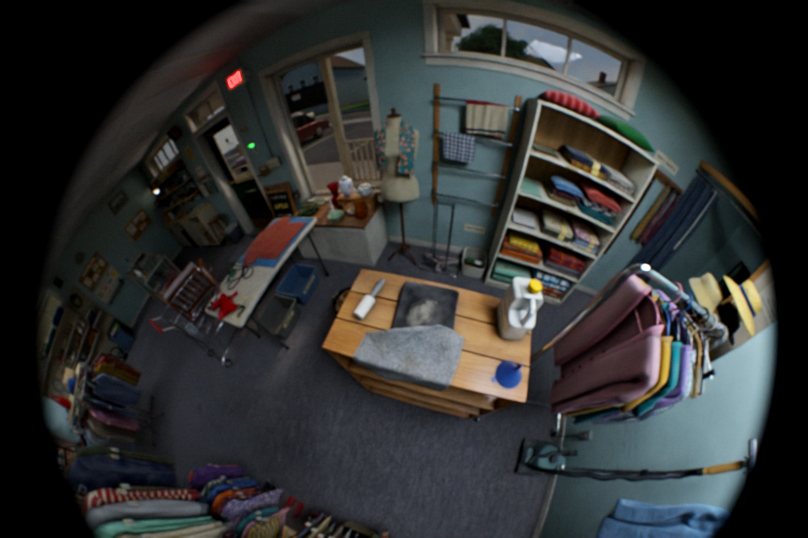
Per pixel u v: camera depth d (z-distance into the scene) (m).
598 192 0.914
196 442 1.481
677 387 0.308
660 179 0.603
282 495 1.326
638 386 0.368
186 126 0.979
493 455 1.447
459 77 0.773
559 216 1.401
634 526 0.283
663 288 1.350
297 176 1.889
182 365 1.922
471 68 0.681
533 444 1.386
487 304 0.922
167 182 1.855
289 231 1.665
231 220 2.789
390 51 0.650
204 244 3.003
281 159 1.686
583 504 0.783
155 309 2.530
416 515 1.268
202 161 1.594
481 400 1.011
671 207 0.674
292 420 1.643
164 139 1.007
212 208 2.486
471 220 1.952
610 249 1.470
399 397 1.607
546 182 1.277
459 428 1.571
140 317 2.518
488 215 1.828
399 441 1.553
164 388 1.765
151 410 1.561
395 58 0.704
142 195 1.713
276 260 1.497
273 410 1.683
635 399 0.377
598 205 0.988
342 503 1.322
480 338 0.850
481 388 0.759
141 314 2.558
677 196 0.565
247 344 2.010
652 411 0.431
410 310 0.879
